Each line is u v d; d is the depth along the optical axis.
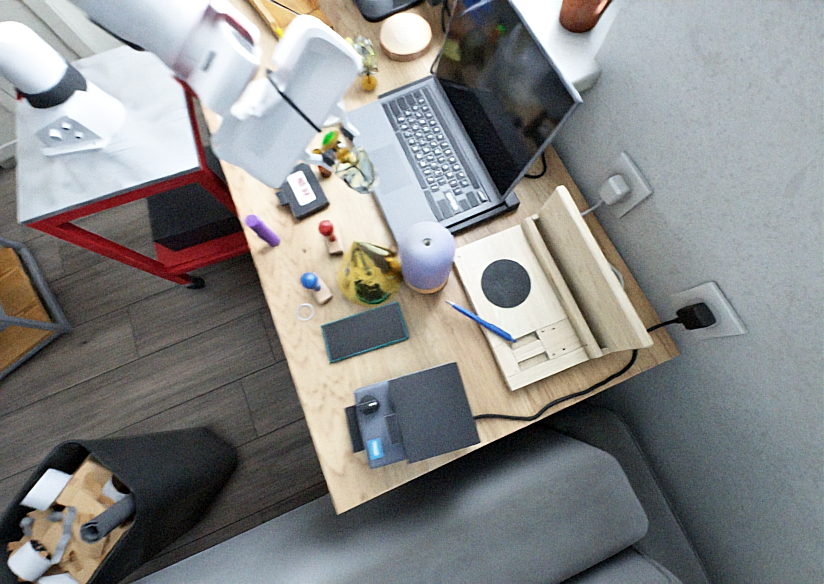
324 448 0.549
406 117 0.671
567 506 0.491
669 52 0.414
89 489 0.808
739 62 0.351
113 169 0.804
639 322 0.457
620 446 0.662
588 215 0.630
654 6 0.409
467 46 0.569
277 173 0.438
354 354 0.576
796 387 0.426
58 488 0.770
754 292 0.432
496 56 0.519
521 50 0.475
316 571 0.538
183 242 1.173
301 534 0.762
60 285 1.433
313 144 0.689
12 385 1.338
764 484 0.529
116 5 0.270
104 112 0.794
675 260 0.526
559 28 0.536
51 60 0.677
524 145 0.523
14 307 1.349
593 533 0.481
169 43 0.300
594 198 0.642
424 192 0.630
